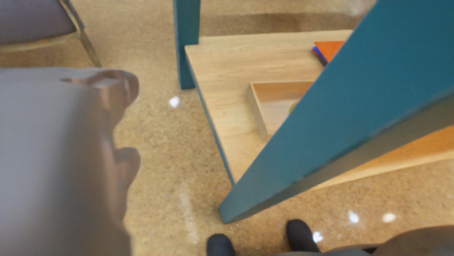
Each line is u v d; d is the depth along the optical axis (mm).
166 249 677
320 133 183
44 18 631
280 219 766
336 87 157
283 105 697
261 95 708
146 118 911
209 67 751
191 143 876
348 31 975
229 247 679
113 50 1090
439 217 846
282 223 760
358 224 790
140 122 897
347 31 974
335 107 162
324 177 256
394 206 843
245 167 575
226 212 643
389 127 129
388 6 115
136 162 147
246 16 1386
